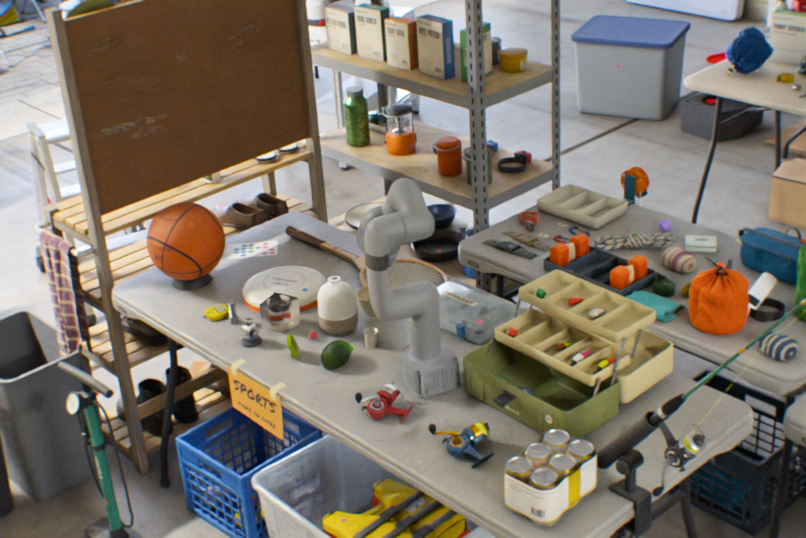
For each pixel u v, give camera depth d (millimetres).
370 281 3002
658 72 6602
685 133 6559
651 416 2581
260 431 4090
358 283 3697
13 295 5400
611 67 6715
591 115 6893
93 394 3583
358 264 3765
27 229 6021
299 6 4009
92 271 4072
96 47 3567
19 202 6330
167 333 3559
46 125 5107
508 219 4027
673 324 3359
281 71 4059
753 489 3600
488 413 3037
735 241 3776
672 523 3747
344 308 3380
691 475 3830
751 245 3552
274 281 3649
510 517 2677
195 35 3787
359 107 4432
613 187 5998
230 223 4299
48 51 8767
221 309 3571
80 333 3916
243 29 3904
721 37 7999
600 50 6697
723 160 6202
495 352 3171
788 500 3769
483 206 4010
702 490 3812
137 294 3730
